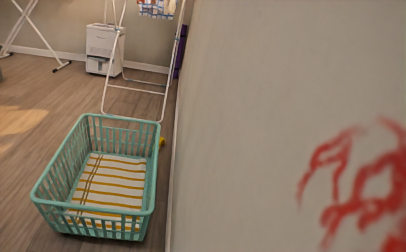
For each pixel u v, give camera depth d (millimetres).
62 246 694
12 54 2134
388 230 57
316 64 108
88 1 2040
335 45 93
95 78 2026
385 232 58
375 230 61
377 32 70
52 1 1997
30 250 648
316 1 110
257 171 163
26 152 1023
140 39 2320
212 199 279
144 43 2348
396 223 55
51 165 697
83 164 1021
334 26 95
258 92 185
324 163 93
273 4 172
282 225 116
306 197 101
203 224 303
